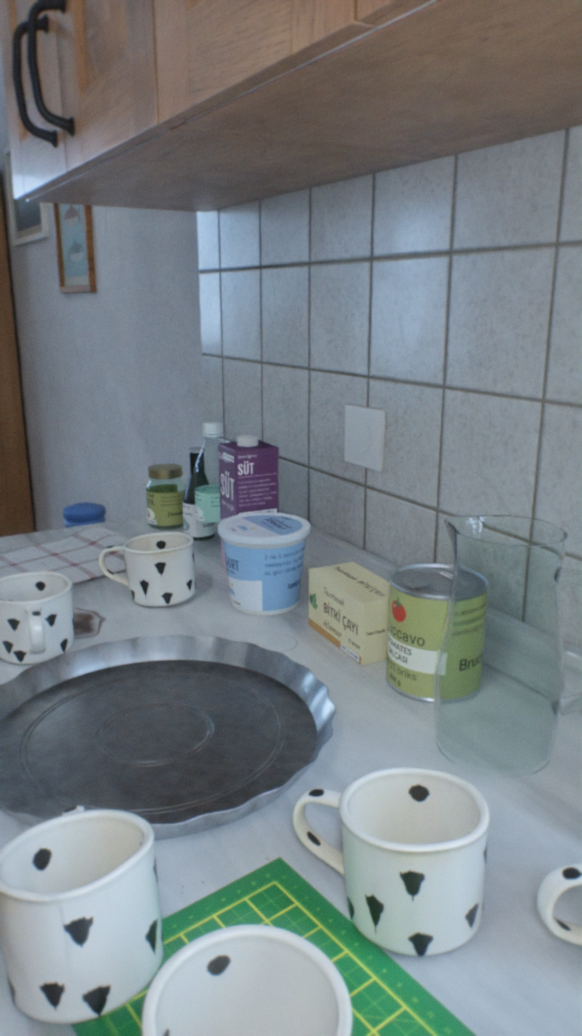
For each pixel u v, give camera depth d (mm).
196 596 1082
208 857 574
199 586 1120
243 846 586
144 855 443
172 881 550
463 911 474
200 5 601
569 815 621
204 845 587
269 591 1001
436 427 929
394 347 976
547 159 738
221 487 1170
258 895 533
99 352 2034
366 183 979
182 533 1082
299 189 1096
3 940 430
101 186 1065
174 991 380
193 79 629
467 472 893
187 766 681
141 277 1697
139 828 479
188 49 629
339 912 518
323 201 1065
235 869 562
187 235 1461
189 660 883
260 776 667
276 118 670
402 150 813
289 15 500
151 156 845
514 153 771
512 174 777
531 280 775
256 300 1266
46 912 411
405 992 458
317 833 600
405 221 925
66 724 749
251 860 571
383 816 547
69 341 2268
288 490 1263
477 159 814
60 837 495
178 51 645
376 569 1040
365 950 488
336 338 1084
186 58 634
